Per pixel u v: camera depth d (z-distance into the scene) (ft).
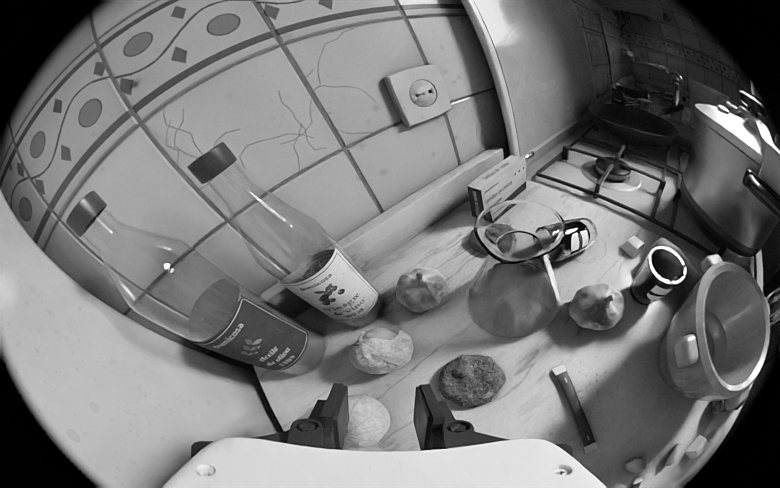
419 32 0.649
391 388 0.703
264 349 0.623
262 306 0.653
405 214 1.067
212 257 0.760
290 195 0.816
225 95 0.504
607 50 1.343
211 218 0.692
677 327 0.321
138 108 0.356
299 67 0.567
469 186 1.001
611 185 1.044
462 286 0.908
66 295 0.277
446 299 0.891
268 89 0.565
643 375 0.403
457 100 0.949
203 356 0.766
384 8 0.520
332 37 0.540
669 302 0.504
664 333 0.449
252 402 0.770
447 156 1.105
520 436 0.453
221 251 0.771
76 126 0.219
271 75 0.539
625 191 0.986
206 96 0.472
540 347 0.641
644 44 1.409
